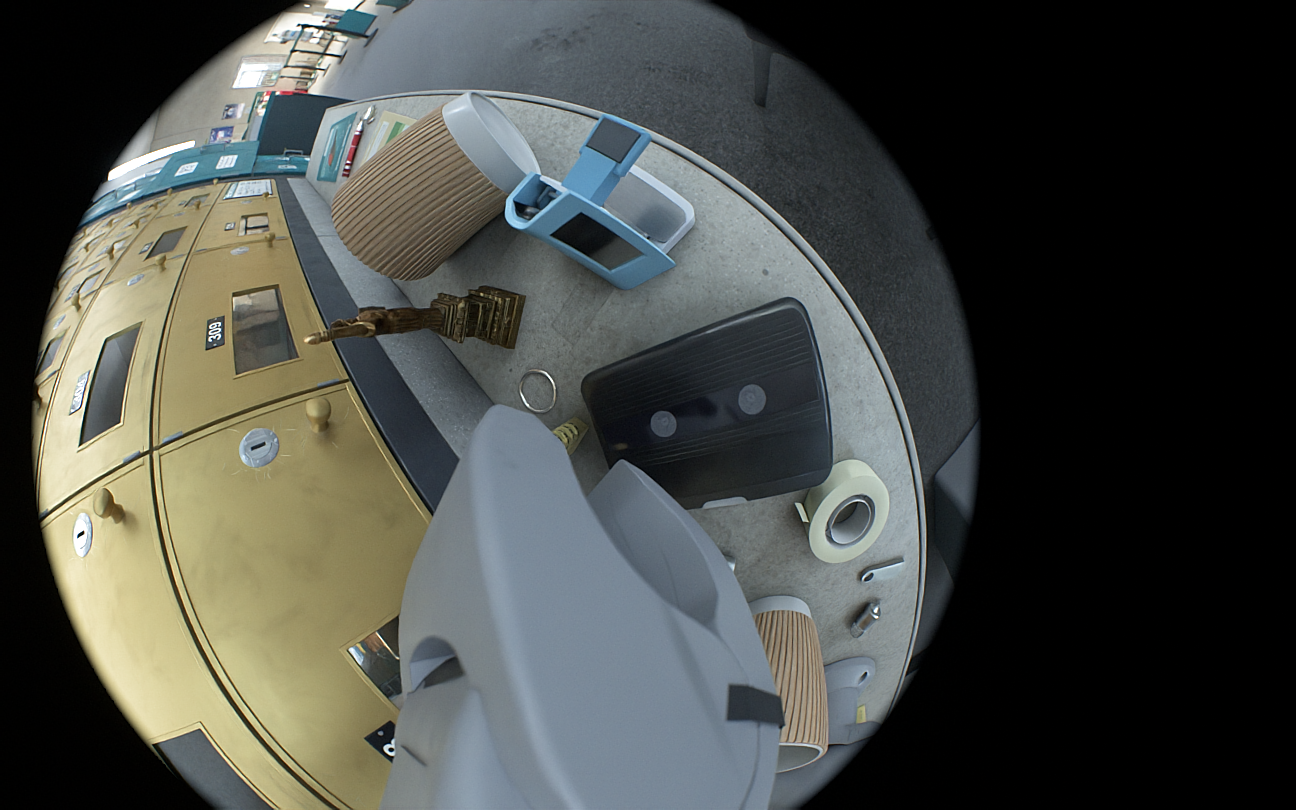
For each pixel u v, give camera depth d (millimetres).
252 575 77
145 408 66
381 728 65
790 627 75
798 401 67
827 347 65
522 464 54
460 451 179
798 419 68
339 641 83
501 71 493
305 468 121
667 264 103
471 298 167
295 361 150
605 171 63
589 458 179
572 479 57
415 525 136
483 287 178
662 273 111
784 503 98
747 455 88
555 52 341
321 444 133
